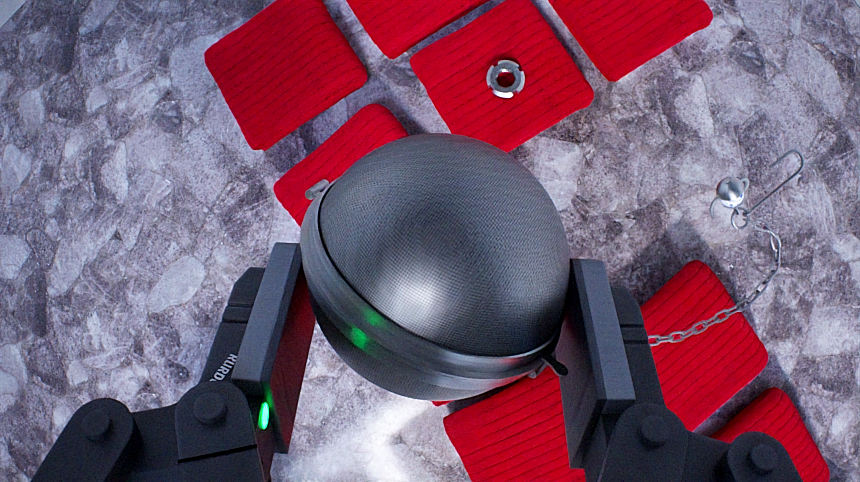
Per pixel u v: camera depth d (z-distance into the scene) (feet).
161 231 1.595
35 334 1.624
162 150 1.606
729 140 1.476
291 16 1.459
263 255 1.566
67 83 1.650
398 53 1.529
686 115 1.489
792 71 1.466
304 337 0.407
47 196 1.638
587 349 0.347
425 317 0.325
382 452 1.518
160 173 1.603
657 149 1.492
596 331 0.354
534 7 1.434
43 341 1.620
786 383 1.435
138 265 1.598
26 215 1.643
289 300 0.361
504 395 1.399
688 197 1.480
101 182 1.621
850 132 1.444
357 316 0.335
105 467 0.260
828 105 1.453
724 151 1.476
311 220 0.378
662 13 1.398
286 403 0.356
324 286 0.345
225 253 1.576
